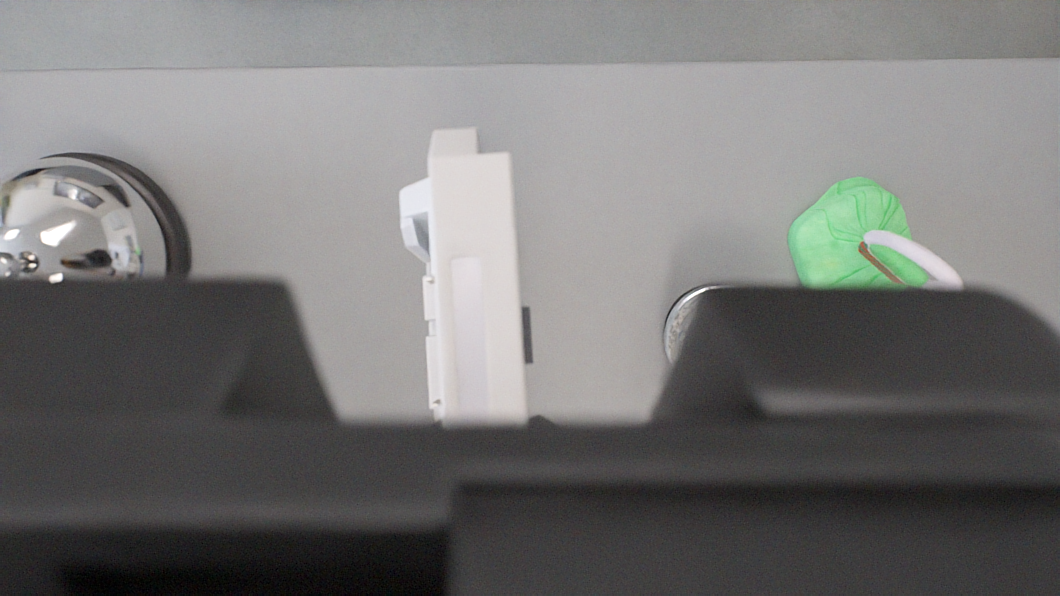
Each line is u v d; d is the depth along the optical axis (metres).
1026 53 1.191
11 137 0.302
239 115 0.299
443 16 1.187
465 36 1.193
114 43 1.201
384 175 0.304
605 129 0.299
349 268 0.312
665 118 0.298
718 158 0.301
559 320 0.316
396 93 0.297
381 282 0.313
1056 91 0.294
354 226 0.308
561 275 0.312
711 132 0.299
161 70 0.296
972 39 1.187
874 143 0.299
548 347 0.318
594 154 0.301
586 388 0.322
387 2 1.184
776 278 0.311
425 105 0.298
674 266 0.310
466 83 0.296
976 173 0.301
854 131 0.298
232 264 0.312
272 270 0.312
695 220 0.306
